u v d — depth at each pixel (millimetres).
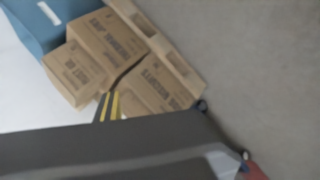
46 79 1080
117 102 104
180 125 59
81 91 665
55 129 58
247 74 787
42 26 767
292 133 824
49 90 1068
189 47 907
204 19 745
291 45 581
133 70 790
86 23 747
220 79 916
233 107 985
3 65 959
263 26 603
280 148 945
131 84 757
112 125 60
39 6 790
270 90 757
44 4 809
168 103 830
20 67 1008
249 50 704
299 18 517
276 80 706
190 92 933
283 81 687
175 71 907
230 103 981
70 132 56
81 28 724
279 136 893
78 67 698
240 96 900
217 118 1143
